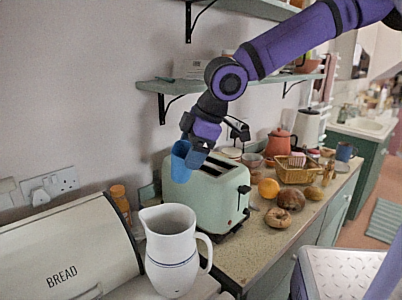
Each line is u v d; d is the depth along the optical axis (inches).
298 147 51.53
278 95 52.74
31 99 21.35
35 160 23.24
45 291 17.17
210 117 18.62
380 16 15.66
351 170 44.03
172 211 21.55
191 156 19.61
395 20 16.13
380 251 21.74
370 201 94.99
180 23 30.05
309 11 15.99
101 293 18.74
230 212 25.98
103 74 25.48
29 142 22.35
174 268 18.76
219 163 29.57
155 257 18.79
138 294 21.10
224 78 16.81
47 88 22.05
